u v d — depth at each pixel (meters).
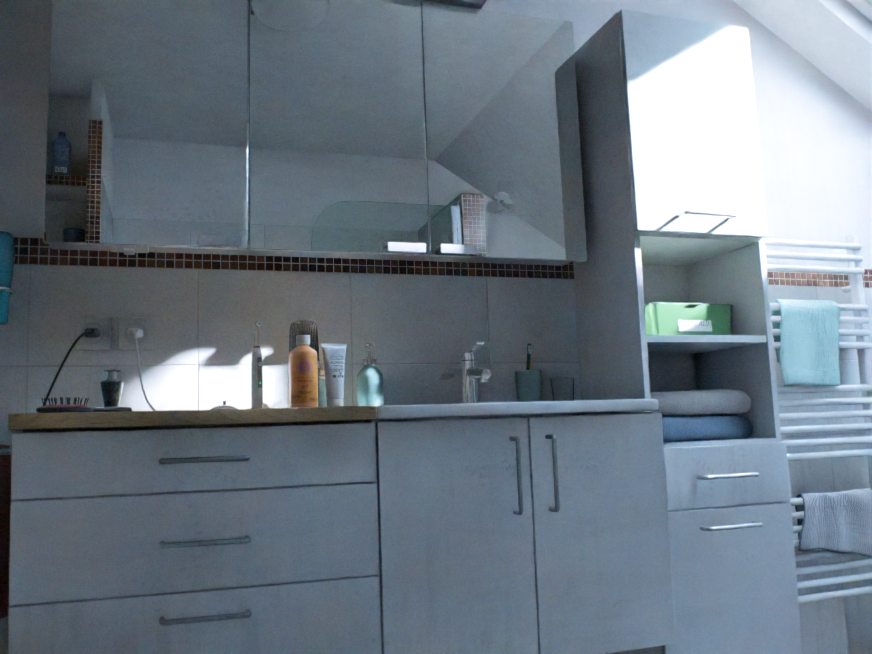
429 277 2.285
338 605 1.630
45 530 1.483
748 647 2.038
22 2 2.045
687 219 2.150
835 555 2.488
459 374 2.275
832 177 2.813
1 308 1.844
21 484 1.480
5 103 2.001
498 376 2.311
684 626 1.989
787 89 2.802
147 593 1.523
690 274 2.539
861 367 2.662
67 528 1.495
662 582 1.865
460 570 1.719
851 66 2.779
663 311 2.177
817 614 2.545
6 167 1.983
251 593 1.581
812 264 2.733
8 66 2.014
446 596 1.702
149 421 1.553
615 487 1.859
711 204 2.182
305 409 1.650
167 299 2.055
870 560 2.531
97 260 2.014
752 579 2.068
